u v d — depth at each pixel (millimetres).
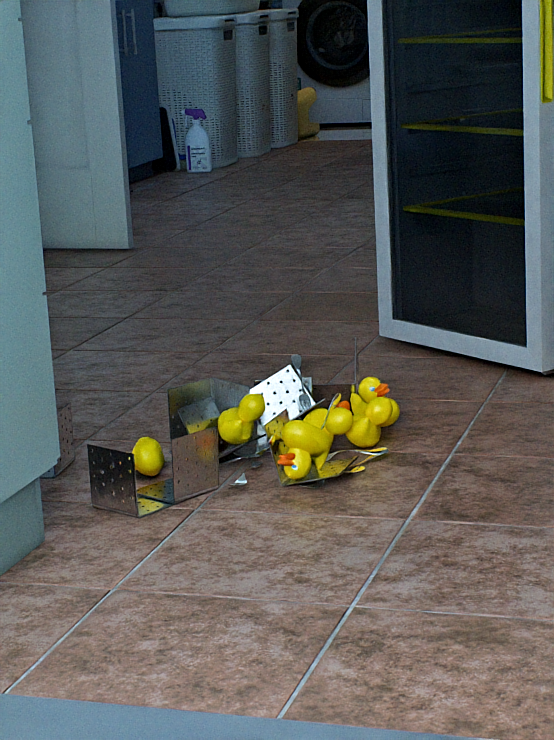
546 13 2890
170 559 2204
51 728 1713
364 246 4617
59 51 4689
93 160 4731
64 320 3826
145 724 1709
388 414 2644
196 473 2453
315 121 8264
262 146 7135
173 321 3746
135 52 6169
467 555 2155
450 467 2537
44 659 1900
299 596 2046
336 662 1845
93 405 3036
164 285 4197
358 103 8172
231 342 3496
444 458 2585
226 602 2040
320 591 2059
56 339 3624
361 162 6641
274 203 5594
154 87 6470
